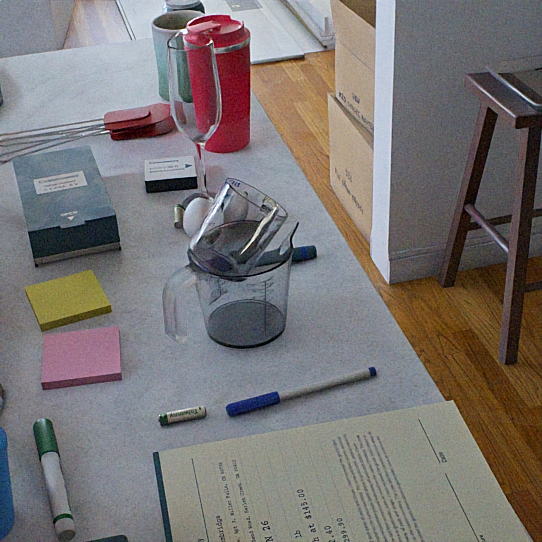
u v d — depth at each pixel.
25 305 1.066
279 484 0.832
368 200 2.707
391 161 2.425
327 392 0.927
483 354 2.368
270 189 1.251
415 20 2.230
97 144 1.379
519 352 2.368
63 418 0.914
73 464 0.864
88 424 0.905
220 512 0.810
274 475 0.841
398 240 2.567
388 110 2.369
